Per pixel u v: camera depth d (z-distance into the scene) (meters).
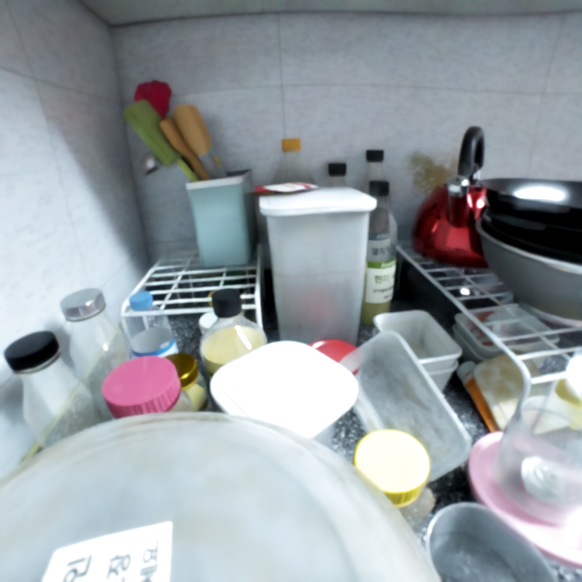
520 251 0.317
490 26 0.540
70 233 0.402
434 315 0.635
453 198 0.465
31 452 0.289
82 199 0.433
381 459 0.225
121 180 0.566
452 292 0.598
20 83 0.309
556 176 0.675
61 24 0.378
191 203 0.511
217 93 0.573
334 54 0.554
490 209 0.331
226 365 0.346
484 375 0.404
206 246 0.539
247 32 0.529
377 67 0.567
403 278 0.756
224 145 0.616
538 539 0.211
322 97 0.588
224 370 0.339
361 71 0.569
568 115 0.617
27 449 0.289
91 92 0.450
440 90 0.588
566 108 0.611
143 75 0.546
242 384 0.317
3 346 0.275
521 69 0.574
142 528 0.097
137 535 0.095
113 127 0.529
